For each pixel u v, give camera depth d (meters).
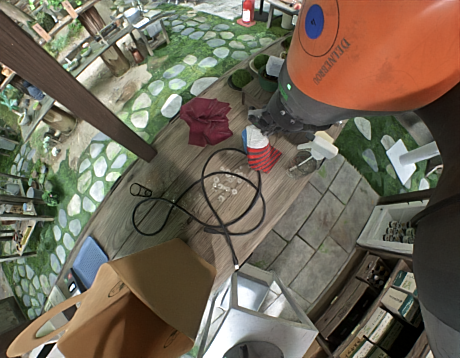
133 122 1.485
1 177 1.418
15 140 1.535
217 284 0.468
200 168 0.527
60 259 1.240
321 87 0.106
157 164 0.531
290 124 0.222
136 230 0.487
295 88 0.138
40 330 0.276
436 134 0.087
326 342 0.811
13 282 1.146
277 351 0.410
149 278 0.221
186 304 0.226
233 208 0.506
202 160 0.532
